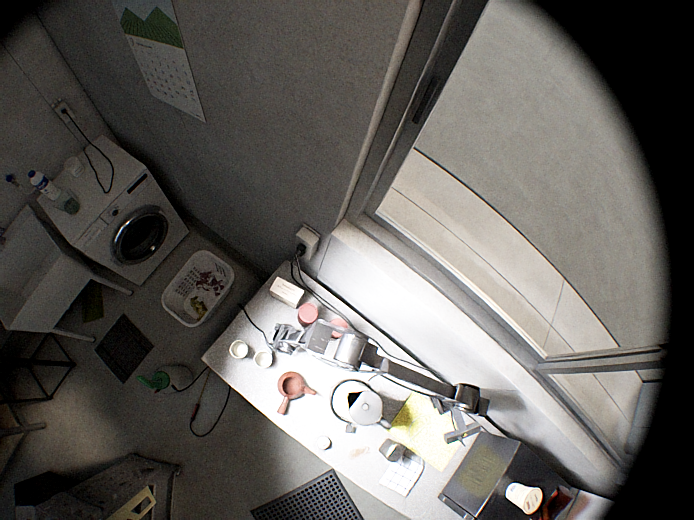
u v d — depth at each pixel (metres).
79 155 1.421
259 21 0.354
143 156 1.578
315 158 0.601
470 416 1.050
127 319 2.068
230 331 1.149
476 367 0.846
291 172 0.715
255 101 0.554
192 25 0.432
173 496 1.594
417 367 1.115
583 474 0.746
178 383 1.664
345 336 0.616
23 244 1.364
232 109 0.631
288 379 1.098
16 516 0.713
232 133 0.732
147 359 1.968
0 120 0.896
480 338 0.731
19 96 0.904
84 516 0.861
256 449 1.821
